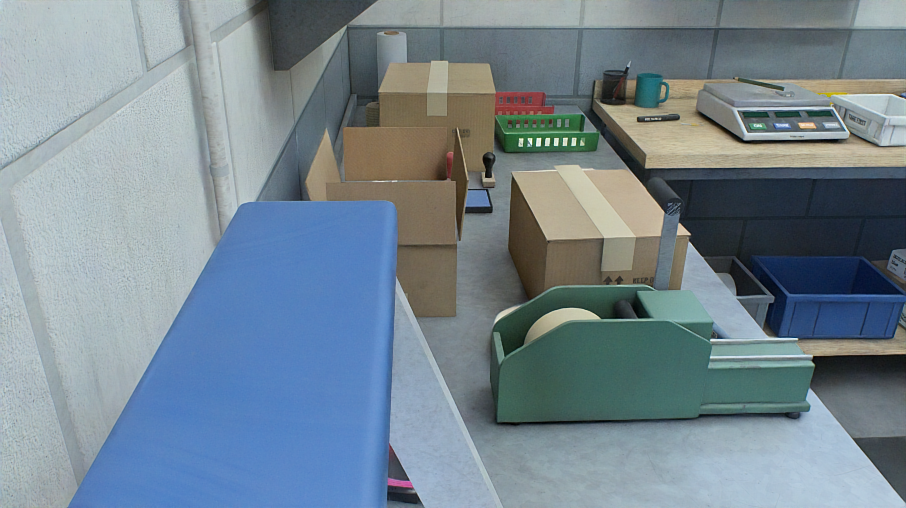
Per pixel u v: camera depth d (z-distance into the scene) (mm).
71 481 437
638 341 874
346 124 2038
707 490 826
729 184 2607
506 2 2298
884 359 2645
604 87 2390
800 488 830
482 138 1769
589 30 2349
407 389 539
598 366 888
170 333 330
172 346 319
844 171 1986
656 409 921
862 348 2343
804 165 1919
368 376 300
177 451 258
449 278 1138
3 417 365
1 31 365
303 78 1369
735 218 2669
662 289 953
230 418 275
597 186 1269
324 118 1694
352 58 2352
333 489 242
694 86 2424
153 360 311
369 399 286
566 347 873
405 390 539
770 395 935
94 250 469
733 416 947
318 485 243
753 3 2335
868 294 2514
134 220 537
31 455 392
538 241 1126
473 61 2374
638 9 2326
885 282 2419
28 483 388
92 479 246
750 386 927
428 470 582
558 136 1933
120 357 508
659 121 2173
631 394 908
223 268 387
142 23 557
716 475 848
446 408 551
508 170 1818
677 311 893
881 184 2636
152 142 576
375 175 1355
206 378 297
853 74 2453
